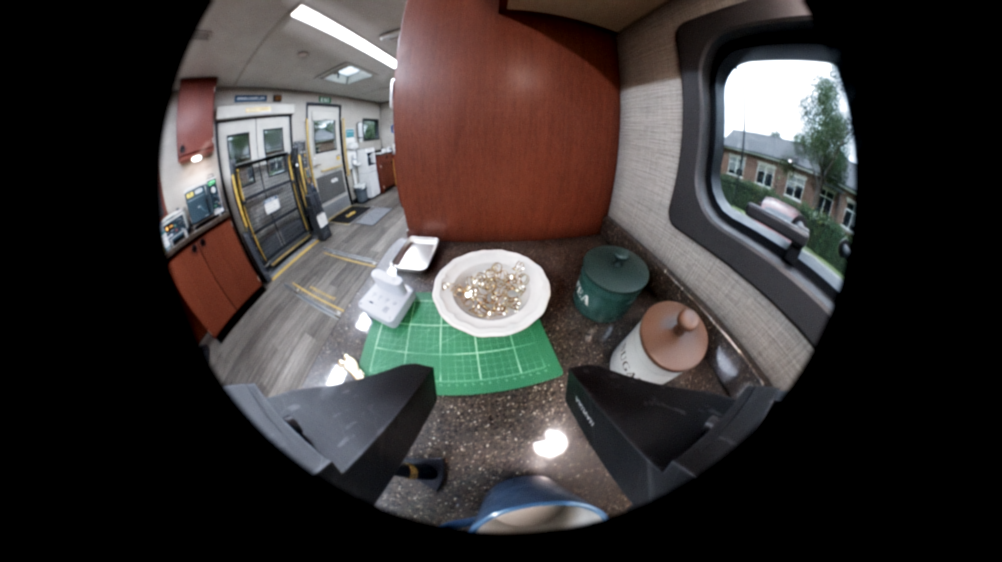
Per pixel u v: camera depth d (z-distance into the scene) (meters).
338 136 2.206
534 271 0.283
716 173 0.158
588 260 0.238
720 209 0.137
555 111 0.355
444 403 0.085
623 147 0.370
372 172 3.016
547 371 0.132
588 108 0.356
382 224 2.111
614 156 0.393
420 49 0.290
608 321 0.188
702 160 0.162
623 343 0.126
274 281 0.528
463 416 0.072
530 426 0.063
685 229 0.185
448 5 0.258
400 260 0.325
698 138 0.157
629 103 0.324
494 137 0.364
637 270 0.196
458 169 0.378
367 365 0.098
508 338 0.185
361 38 0.825
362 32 0.762
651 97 0.251
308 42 0.482
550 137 0.372
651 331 0.096
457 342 0.173
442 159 0.369
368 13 0.581
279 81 0.616
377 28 0.797
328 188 2.023
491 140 0.366
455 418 0.068
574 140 0.376
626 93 0.326
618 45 0.302
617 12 0.204
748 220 0.091
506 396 0.103
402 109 0.328
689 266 0.167
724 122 0.134
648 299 0.211
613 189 0.421
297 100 1.108
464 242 0.424
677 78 0.174
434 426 0.052
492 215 0.415
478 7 0.267
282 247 0.888
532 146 0.375
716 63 0.096
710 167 0.157
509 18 0.282
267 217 0.764
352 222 2.035
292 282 0.678
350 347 0.111
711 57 0.096
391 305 0.194
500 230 0.429
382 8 0.594
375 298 0.197
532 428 0.060
